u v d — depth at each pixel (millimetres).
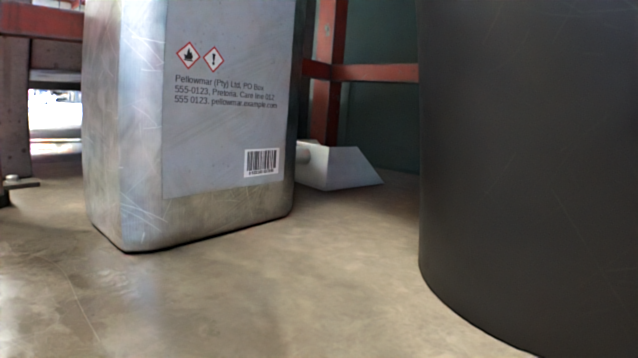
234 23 234
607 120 103
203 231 247
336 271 219
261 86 266
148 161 205
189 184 230
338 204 384
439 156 179
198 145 231
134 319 147
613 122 102
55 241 215
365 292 195
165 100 206
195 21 210
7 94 316
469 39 144
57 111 2283
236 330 150
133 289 173
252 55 253
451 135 166
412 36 600
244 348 138
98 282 174
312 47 708
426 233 204
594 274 115
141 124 198
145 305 160
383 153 663
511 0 121
